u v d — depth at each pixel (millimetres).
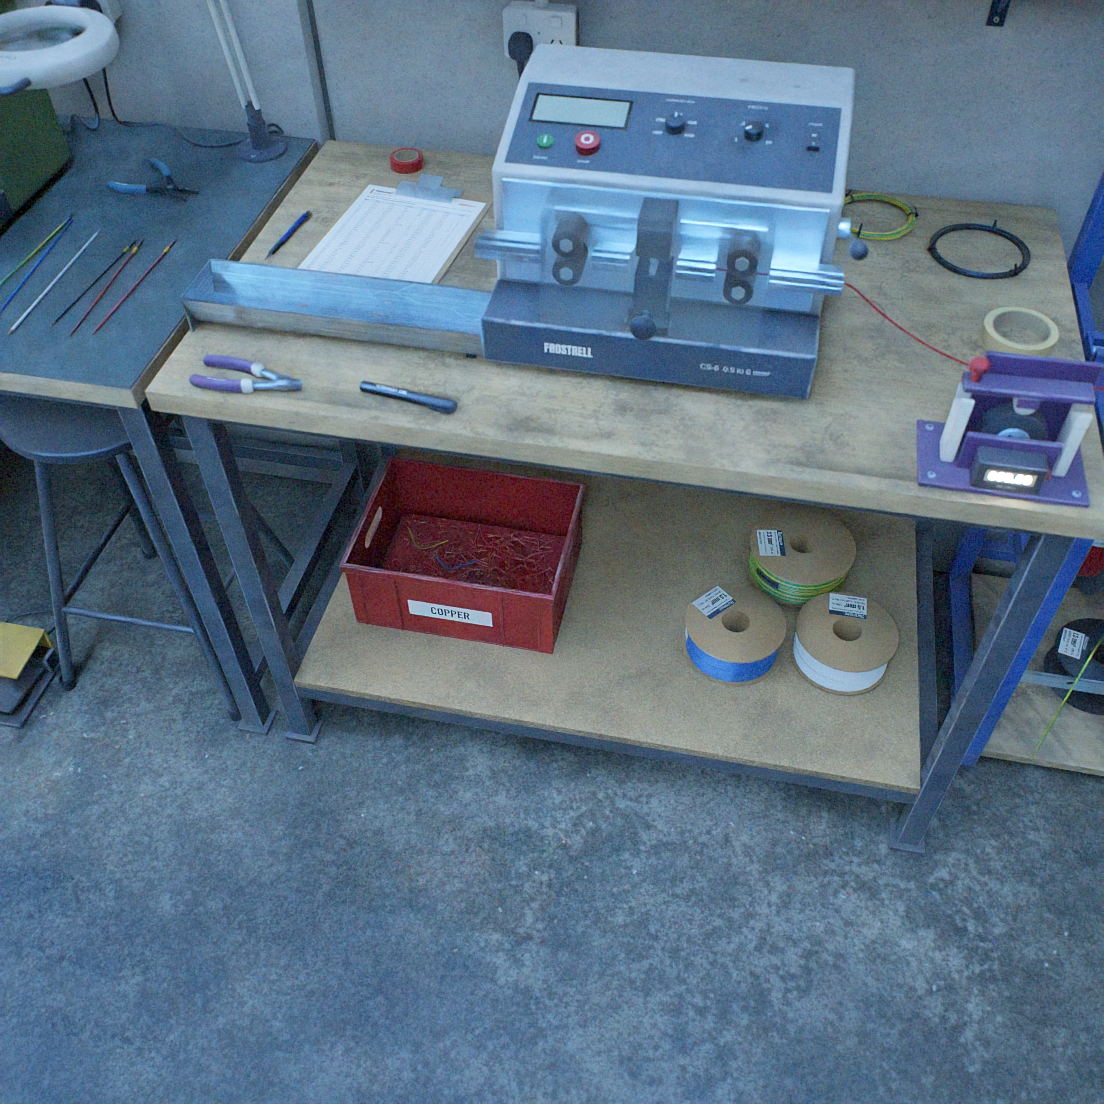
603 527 2240
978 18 1576
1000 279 1611
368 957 1839
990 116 1673
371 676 1991
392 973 1821
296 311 1474
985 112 1670
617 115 1388
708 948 1843
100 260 1673
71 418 1788
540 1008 1779
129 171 1859
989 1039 1738
